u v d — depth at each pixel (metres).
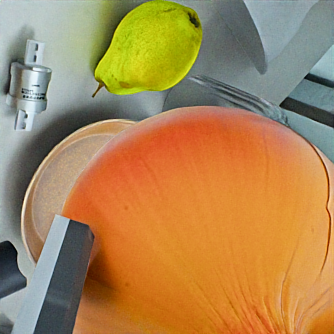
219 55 0.620
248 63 0.646
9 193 0.538
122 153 0.154
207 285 0.133
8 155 0.526
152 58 0.494
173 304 0.135
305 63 0.694
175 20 0.496
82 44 0.531
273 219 0.139
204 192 0.140
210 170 0.143
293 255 0.138
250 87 0.658
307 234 0.142
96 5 0.526
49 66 0.520
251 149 0.148
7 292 0.517
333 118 0.876
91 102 0.554
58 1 0.506
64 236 0.132
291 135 0.160
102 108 0.563
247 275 0.133
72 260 0.125
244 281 0.133
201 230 0.137
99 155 0.163
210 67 0.619
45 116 0.533
